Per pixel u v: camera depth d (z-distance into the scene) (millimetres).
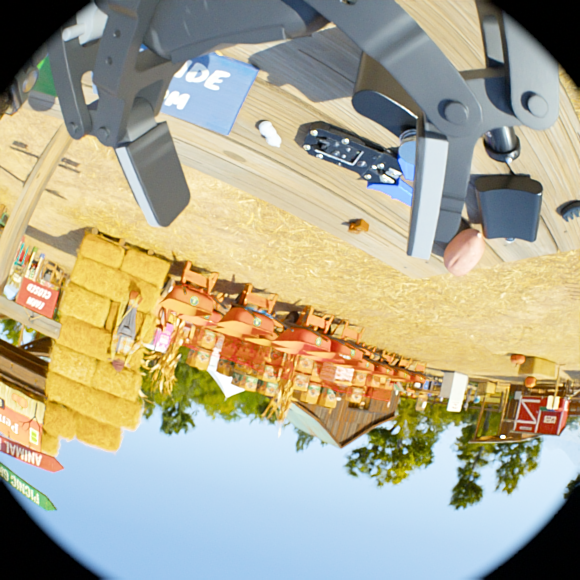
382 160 344
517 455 24425
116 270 3737
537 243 394
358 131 326
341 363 7237
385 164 349
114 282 3678
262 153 418
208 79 279
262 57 248
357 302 3933
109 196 2553
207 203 2315
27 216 1137
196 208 2446
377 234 556
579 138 184
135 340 3793
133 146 86
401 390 13365
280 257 3091
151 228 3180
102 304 3587
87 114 79
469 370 7983
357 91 148
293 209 551
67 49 56
